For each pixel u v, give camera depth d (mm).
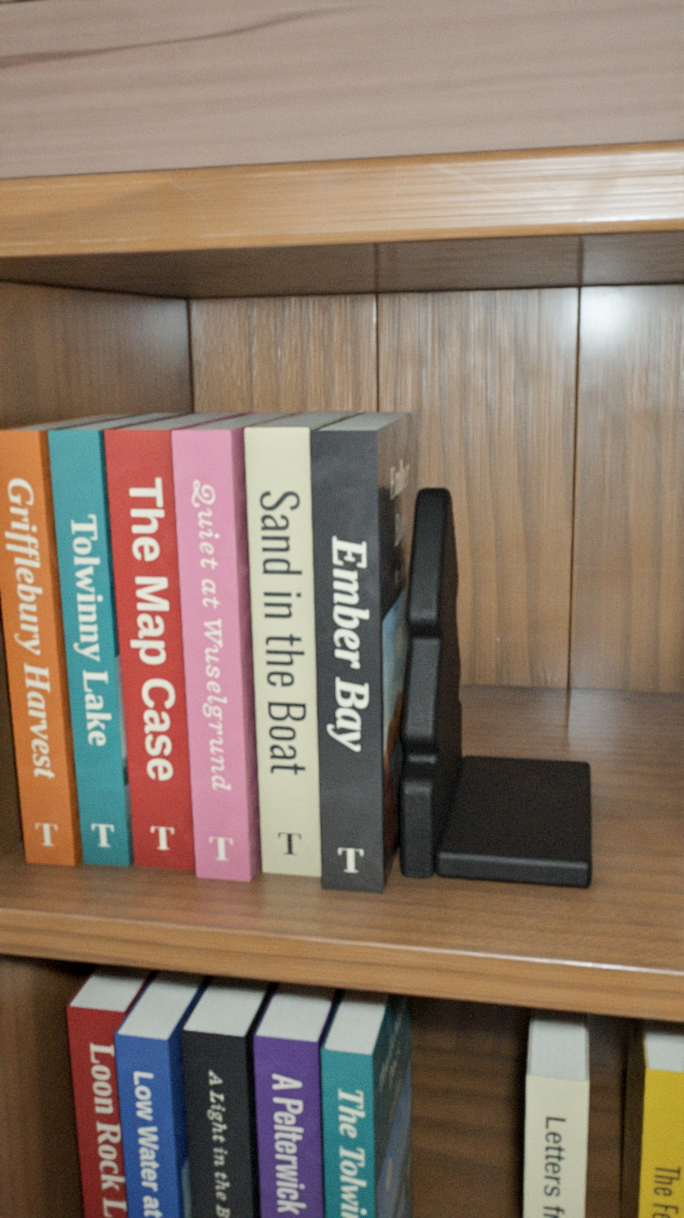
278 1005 500
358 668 409
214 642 420
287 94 644
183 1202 503
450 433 656
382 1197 501
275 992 511
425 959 391
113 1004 504
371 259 388
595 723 613
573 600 664
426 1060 741
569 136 618
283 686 428
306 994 508
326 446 392
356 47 630
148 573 425
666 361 622
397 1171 544
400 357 652
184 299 666
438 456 661
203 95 654
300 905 422
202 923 410
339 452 392
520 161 309
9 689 471
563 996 384
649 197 304
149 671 435
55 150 679
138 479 417
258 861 452
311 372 665
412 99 630
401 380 655
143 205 334
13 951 427
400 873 445
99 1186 523
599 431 638
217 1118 491
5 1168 479
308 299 655
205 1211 504
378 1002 501
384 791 426
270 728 434
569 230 312
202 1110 491
